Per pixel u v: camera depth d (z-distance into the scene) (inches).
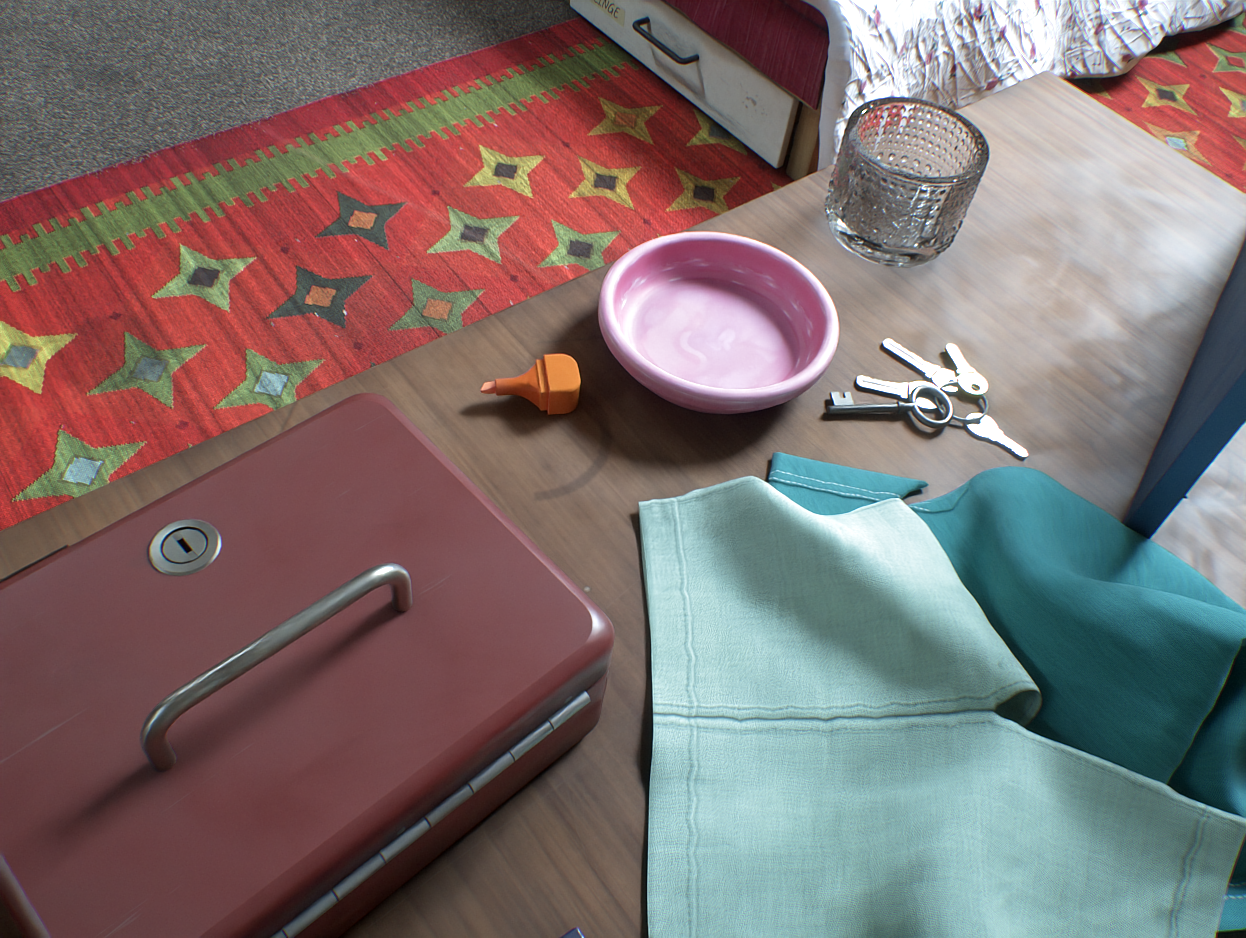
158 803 13.24
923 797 16.60
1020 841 16.12
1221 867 16.38
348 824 13.33
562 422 21.47
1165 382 24.00
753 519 19.57
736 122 76.67
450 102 77.31
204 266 64.45
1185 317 25.47
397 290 64.90
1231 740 16.67
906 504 21.07
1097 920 16.07
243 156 71.19
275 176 70.27
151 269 63.82
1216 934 16.46
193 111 73.82
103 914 12.40
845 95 65.31
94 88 74.26
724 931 15.64
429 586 15.54
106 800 13.20
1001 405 23.03
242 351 60.61
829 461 21.55
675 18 77.00
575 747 17.26
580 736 17.00
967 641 17.68
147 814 13.15
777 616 18.87
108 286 62.61
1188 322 25.37
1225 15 91.42
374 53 80.40
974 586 19.59
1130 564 19.84
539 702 14.78
